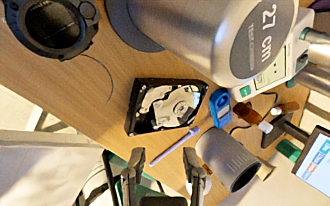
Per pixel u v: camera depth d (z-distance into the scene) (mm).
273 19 133
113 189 651
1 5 176
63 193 452
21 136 354
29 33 131
